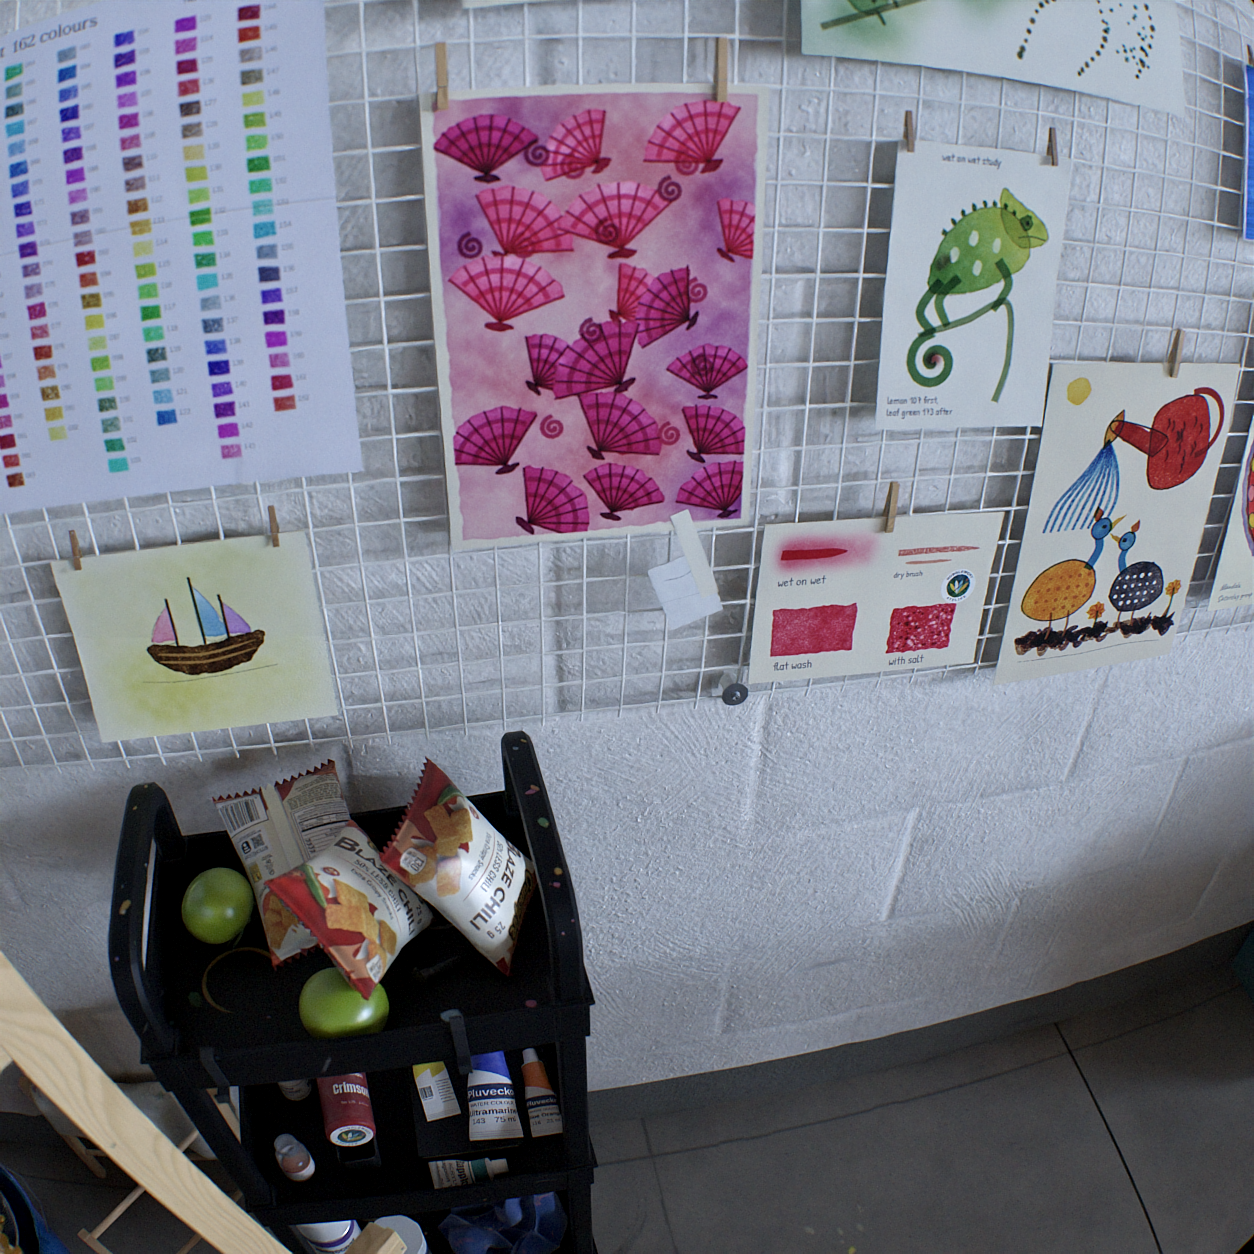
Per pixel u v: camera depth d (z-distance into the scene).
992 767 1.085
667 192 0.659
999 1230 1.193
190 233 0.614
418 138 0.635
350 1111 0.897
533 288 0.683
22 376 0.635
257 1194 0.810
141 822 0.729
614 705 0.940
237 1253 0.601
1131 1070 1.395
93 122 0.555
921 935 1.250
